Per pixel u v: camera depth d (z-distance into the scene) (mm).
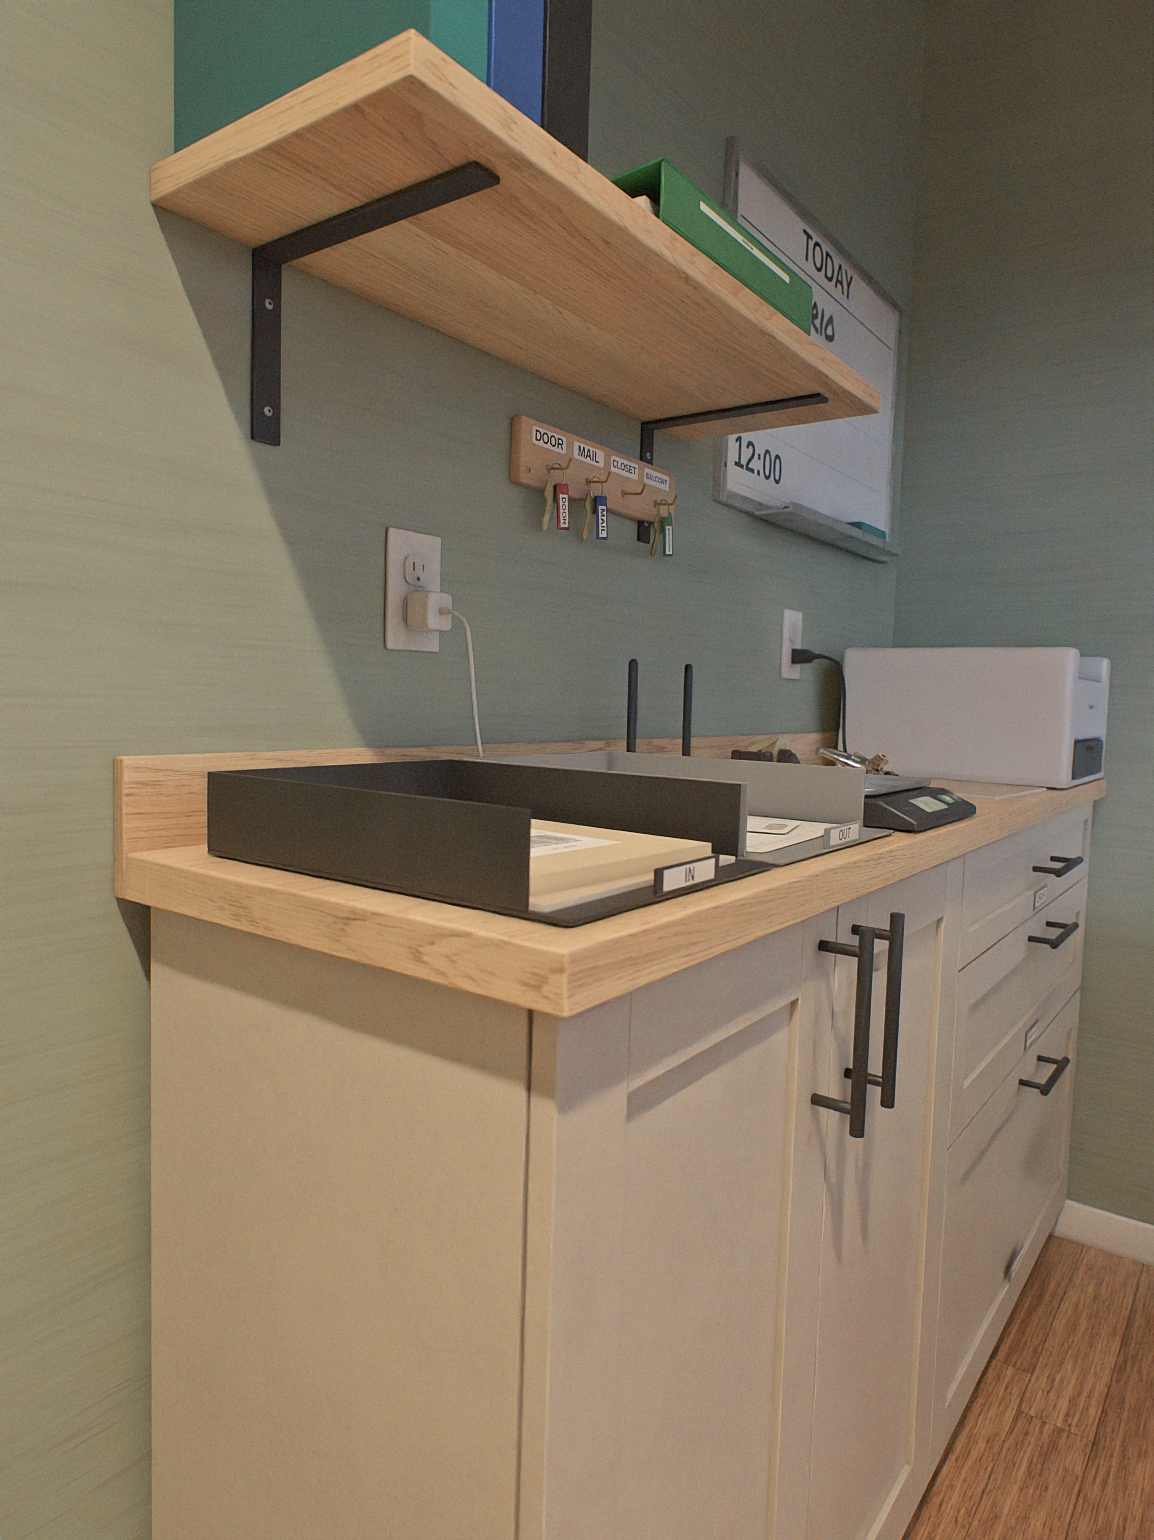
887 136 1867
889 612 2051
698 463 1380
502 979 508
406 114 599
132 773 722
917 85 1978
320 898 592
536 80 648
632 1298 611
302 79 638
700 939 592
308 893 600
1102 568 1841
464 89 595
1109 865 1854
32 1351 707
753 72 1433
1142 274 1784
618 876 625
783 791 1004
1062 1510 1264
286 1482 668
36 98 653
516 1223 536
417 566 947
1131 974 1840
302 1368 653
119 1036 744
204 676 781
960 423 1980
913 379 2031
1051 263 1871
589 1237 552
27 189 652
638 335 955
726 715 1498
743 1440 762
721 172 1378
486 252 784
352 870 625
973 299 1956
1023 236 1897
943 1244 1179
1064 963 1763
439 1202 570
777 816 1009
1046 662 1522
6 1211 685
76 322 683
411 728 968
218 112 691
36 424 667
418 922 543
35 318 662
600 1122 553
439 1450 579
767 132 1479
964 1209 1285
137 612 733
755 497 1507
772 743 1416
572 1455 553
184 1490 745
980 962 1234
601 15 1135
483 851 558
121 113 699
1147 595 1799
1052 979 1680
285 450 828
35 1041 694
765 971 718
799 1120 789
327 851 638
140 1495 784
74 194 677
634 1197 605
